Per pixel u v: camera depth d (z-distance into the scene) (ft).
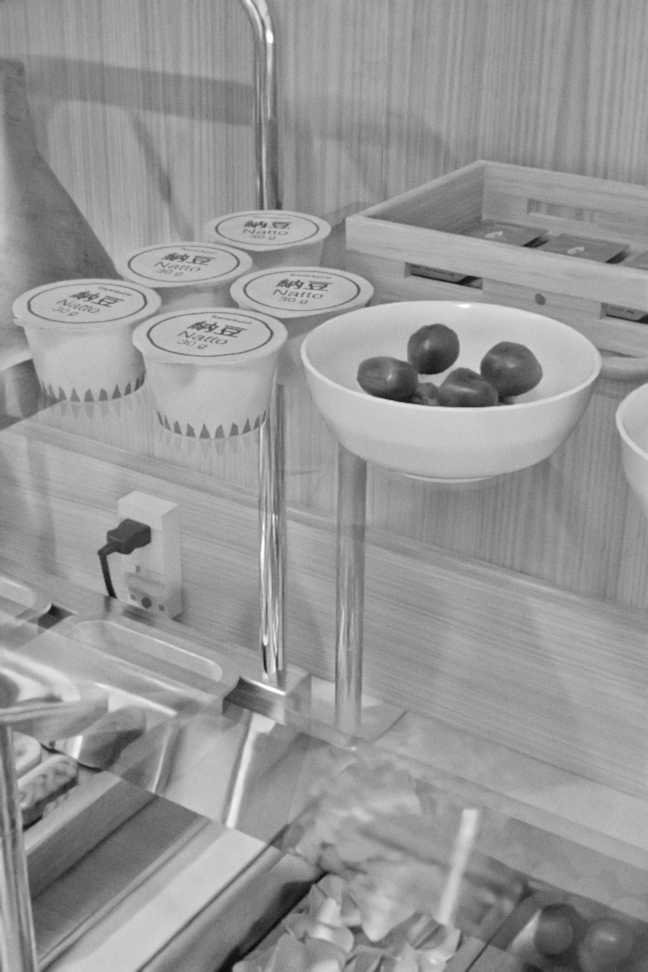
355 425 2.005
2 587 4.241
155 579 4.357
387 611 4.005
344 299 2.374
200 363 2.126
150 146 3.945
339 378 2.237
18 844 2.809
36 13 3.990
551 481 3.642
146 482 4.337
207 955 3.280
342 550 3.708
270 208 3.317
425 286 2.720
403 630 3.999
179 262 2.537
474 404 2.016
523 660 3.809
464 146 3.427
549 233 3.114
